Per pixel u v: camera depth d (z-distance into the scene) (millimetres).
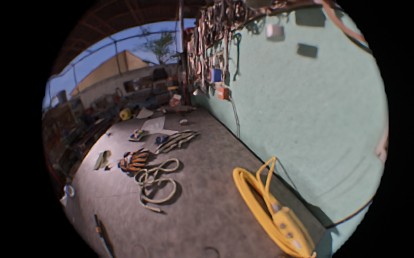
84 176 248
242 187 353
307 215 189
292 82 265
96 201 177
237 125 685
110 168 395
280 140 383
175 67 3816
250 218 254
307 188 253
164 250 133
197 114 1160
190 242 180
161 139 678
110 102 2947
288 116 321
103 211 159
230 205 311
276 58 284
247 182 400
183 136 718
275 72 316
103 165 396
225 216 272
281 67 282
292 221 154
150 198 310
